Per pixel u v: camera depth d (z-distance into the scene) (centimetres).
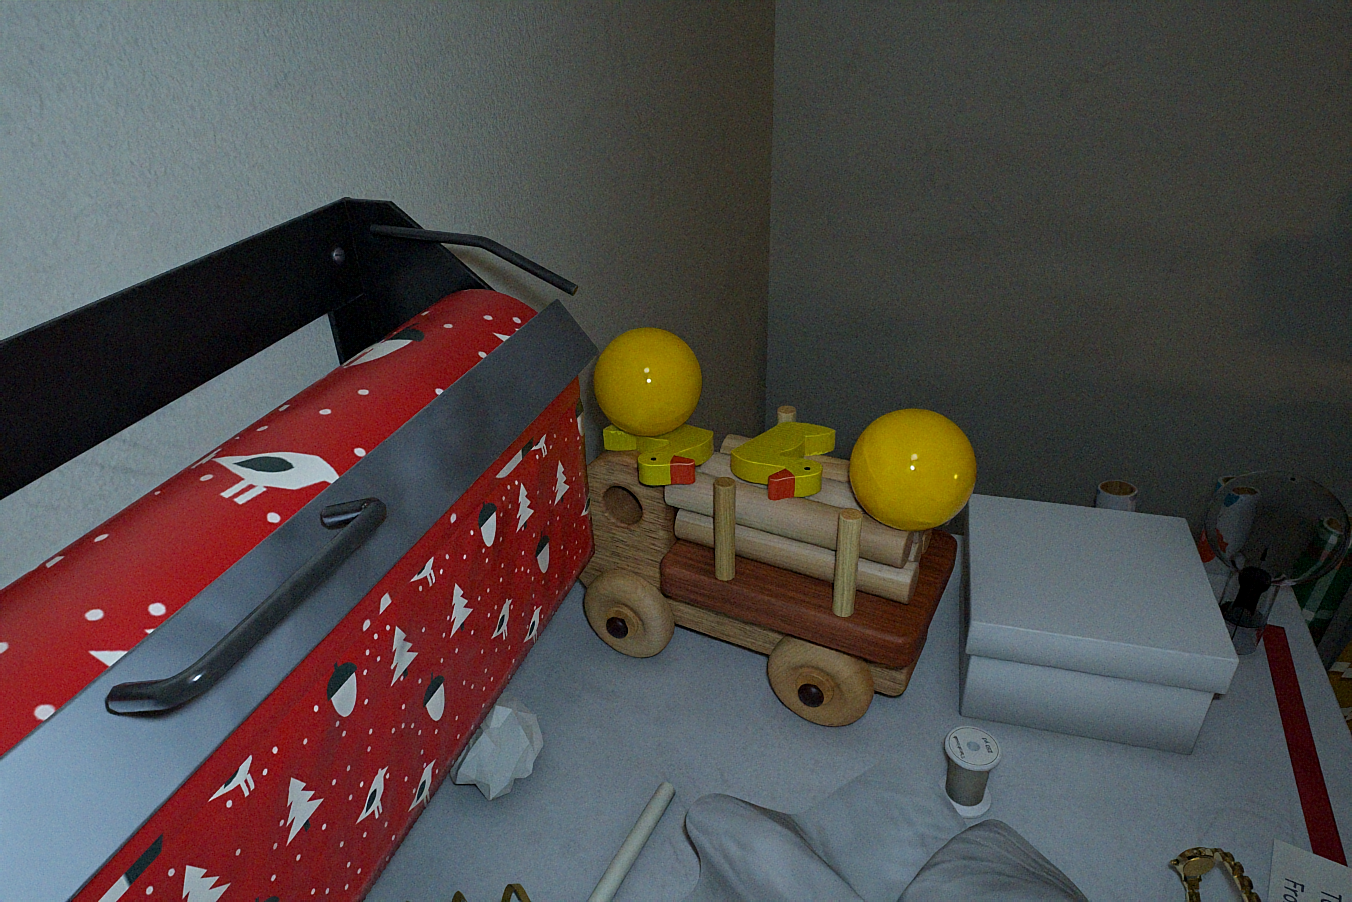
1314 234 120.3
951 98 126.0
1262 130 116.4
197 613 24.5
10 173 30.3
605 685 63.2
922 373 147.6
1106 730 57.2
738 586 55.2
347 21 44.9
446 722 37.1
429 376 37.1
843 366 151.4
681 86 93.8
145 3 34.2
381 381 35.9
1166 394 136.9
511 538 40.5
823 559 53.8
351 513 27.1
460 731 38.4
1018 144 126.2
